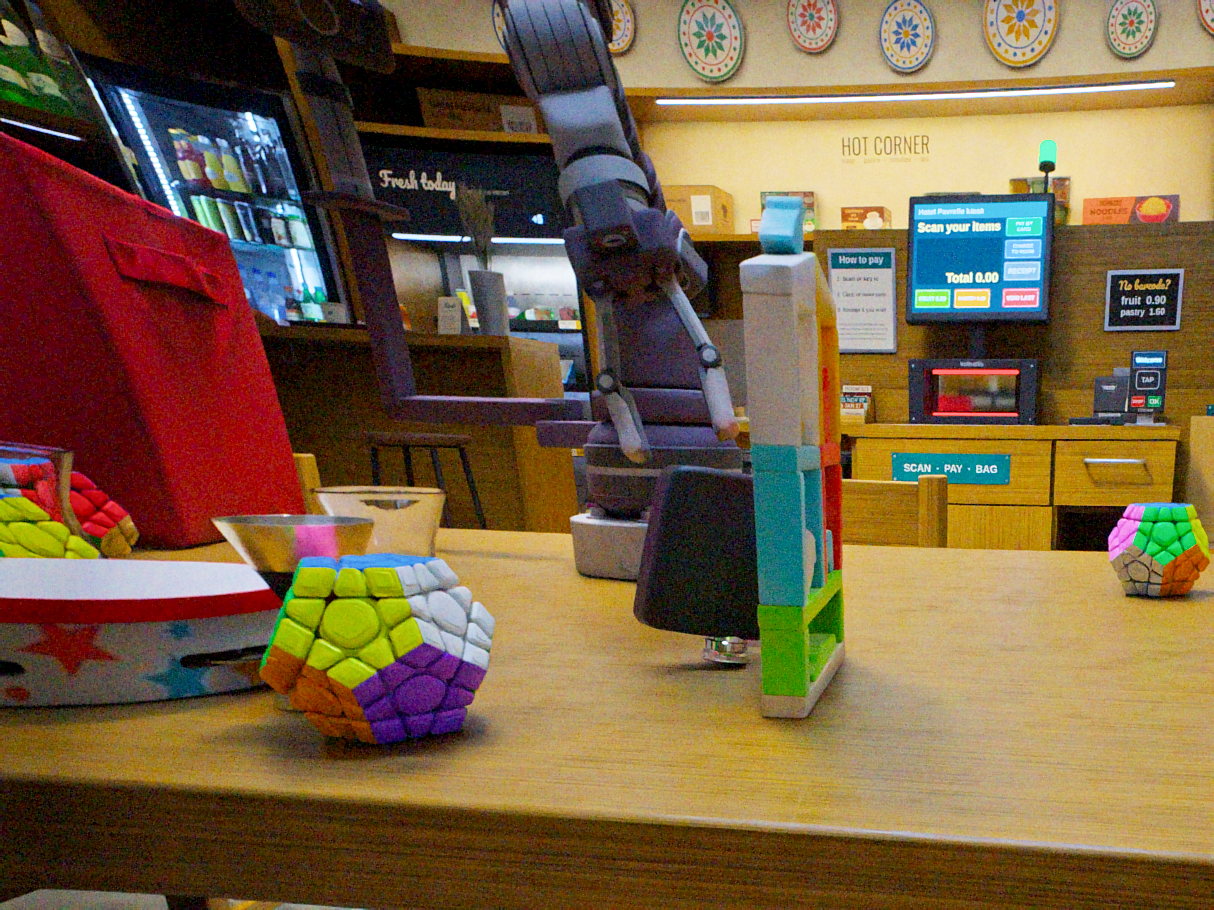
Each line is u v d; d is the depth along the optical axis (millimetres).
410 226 4870
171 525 998
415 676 416
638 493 885
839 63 5003
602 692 516
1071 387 3081
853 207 4981
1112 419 2808
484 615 448
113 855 392
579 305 4844
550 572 934
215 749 418
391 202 4853
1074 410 3077
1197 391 3007
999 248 2864
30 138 5368
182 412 1030
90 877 396
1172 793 379
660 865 357
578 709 485
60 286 938
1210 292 2945
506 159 4708
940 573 981
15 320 942
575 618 714
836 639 592
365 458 4189
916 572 986
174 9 5283
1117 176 4938
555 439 1008
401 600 408
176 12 5288
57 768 393
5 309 940
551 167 4685
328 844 376
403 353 1061
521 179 4722
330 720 425
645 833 354
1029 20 4801
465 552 1064
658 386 883
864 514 1576
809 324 476
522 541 1175
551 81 564
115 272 977
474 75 4760
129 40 5090
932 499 1522
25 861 398
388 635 410
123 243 996
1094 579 947
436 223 4846
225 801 377
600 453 886
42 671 466
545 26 556
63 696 470
